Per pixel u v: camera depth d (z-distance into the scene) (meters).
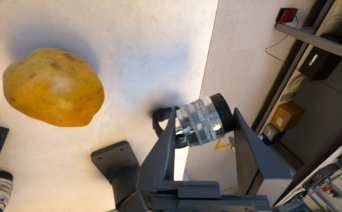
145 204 0.148
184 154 0.437
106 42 0.207
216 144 2.380
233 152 2.762
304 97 2.038
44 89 0.147
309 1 1.450
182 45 0.248
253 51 1.563
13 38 0.172
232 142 2.317
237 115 0.174
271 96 2.157
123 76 0.243
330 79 1.769
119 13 0.193
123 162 0.346
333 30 1.488
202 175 2.861
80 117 0.179
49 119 0.164
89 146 0.300
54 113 0.159
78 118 0.178
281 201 1.741
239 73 1.674
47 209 0.365
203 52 0.269
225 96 1.810
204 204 0.115
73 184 0.346
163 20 0.216
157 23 0.216
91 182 0.365
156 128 0.283
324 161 1.259
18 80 0.140
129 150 0.330
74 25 0.184
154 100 0.291
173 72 0.271
